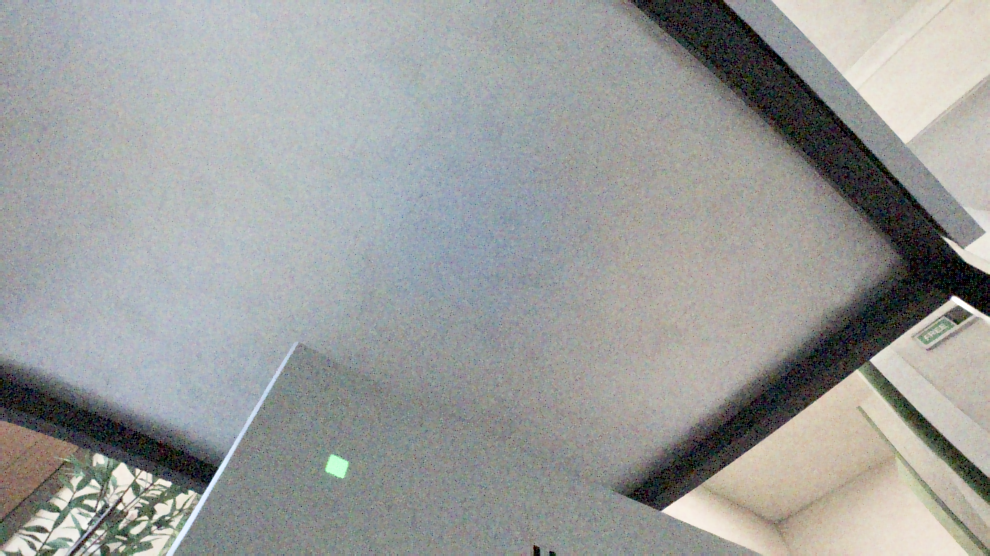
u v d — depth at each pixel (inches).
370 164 20.91
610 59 18.52
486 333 25.63
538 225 22.37
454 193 21.61
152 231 22.65
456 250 23.10
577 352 26.23
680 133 20.01
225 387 28.19
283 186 21.44
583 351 26.19
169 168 20.94
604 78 18.92
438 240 22.83
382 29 18.00
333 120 19.89
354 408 8.90
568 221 22.25
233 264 23.62
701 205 21.70
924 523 121.79
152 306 25.09
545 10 17.61
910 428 54.56
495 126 20.02
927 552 118.32
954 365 46.15
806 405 26.18
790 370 26.90
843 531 136.72
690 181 21.12
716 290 24.08
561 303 24.59
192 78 18.86
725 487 144.04
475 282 24.01
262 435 7.32
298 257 23.38
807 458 137.15
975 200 93.35
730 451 28.21
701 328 25.33
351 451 8.14
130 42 18.09
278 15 17.65
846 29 77.34
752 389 27.67
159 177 21.16
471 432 10.31
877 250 22.71
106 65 18.55
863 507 135.73
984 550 57.26
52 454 79.53
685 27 16.38
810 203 21.50
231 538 5.93
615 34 18.01
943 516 77.91
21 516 72.16
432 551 7.59
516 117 19.82
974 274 20.61
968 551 75.42
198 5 17.41
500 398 28.09
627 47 18.26
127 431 30.29
